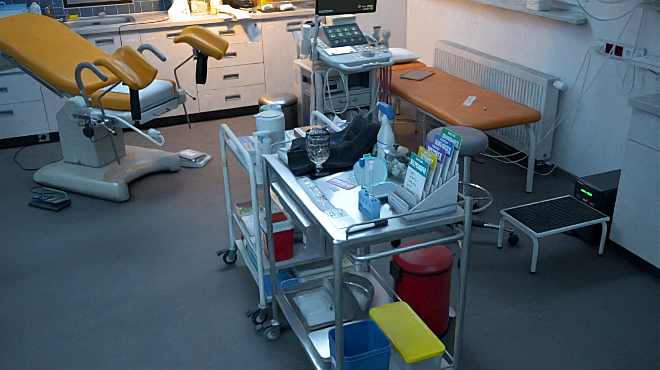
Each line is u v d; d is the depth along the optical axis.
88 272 3.252
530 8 4.069
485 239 3.462
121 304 2.981
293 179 2.151
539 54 4.181
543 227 3.094
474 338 2.683
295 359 2.588
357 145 2.237
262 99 4.541
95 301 3.009
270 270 2.563
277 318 2.659
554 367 2.504
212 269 3.248
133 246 3.491
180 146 4.938
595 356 2.558
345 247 1.950
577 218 3.172
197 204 3.965
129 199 4.059
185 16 5.196
